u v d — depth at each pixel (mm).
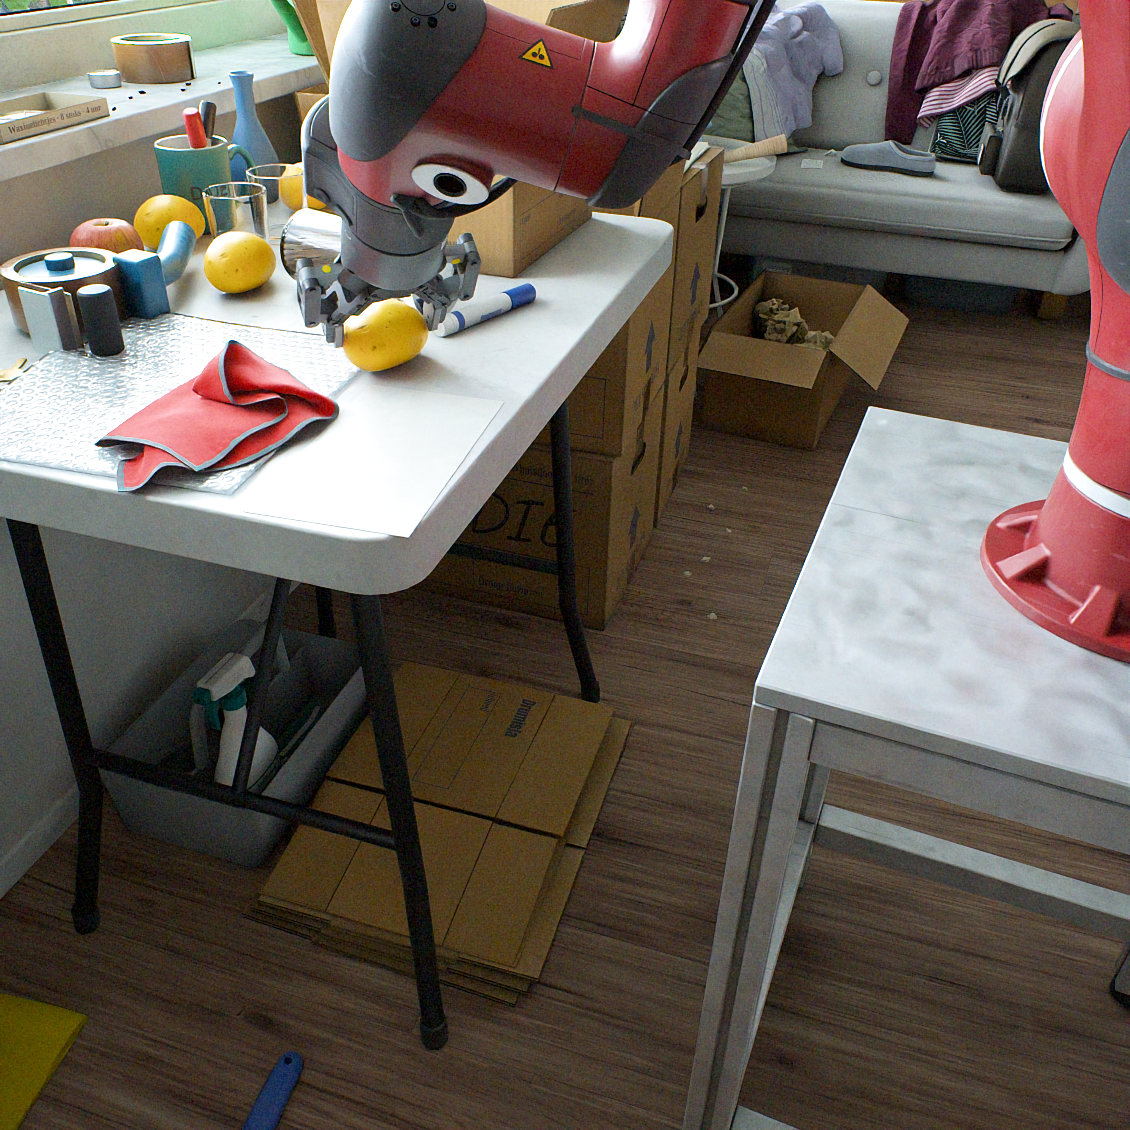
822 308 2643
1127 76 394
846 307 2617
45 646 1025
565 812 1331
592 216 1289
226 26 1635
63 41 1331
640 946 1241
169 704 1433
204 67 1450
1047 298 3073
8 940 1224
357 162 619
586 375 1527
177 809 1293
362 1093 1082
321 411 796
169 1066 1100
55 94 1158
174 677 1553
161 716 1419
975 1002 1188
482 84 556
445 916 1221
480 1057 1119
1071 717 618
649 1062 1119
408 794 987
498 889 1245
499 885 1249
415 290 786
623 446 1582
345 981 1191
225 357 797
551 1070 1108
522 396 837
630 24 565
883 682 641
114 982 1182
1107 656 667
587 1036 1142
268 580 1763
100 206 1226
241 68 1450
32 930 1236
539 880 1253
